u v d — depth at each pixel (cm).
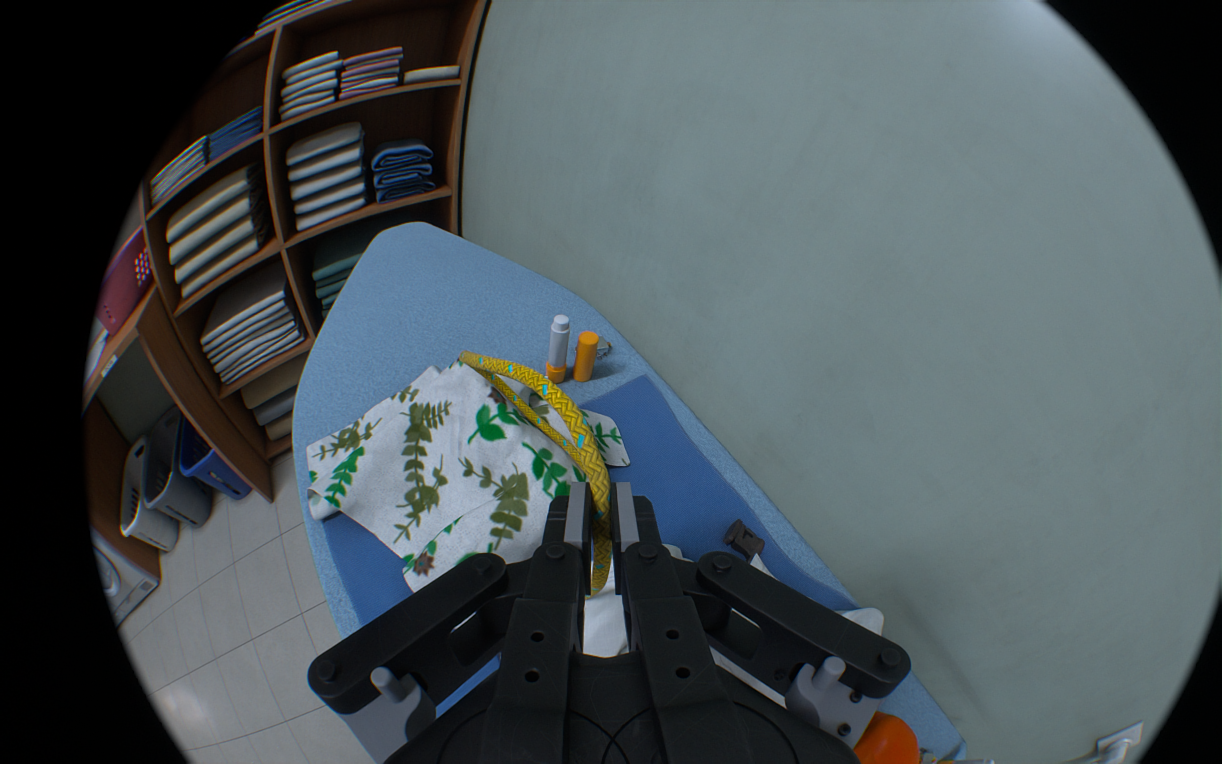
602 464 12.2
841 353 26.0
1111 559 10.3
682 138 26.7
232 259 35.1
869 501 28.9
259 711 32.7
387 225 80.6
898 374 22.9
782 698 18.2
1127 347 7.8
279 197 38.0
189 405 33.8
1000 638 20.0
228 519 62.0
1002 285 14.3
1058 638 14.4
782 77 17.2
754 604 7.5
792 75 16.5
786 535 30.4
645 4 18.4
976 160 11.5
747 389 35.1
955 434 20.8
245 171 23.1
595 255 44.4
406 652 5.1
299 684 49.5
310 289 72.4
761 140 21.8
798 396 30.8
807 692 5.8
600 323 39.6
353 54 29.2
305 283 66.7
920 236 17.3
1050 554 15.6
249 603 53.2
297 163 36.5
